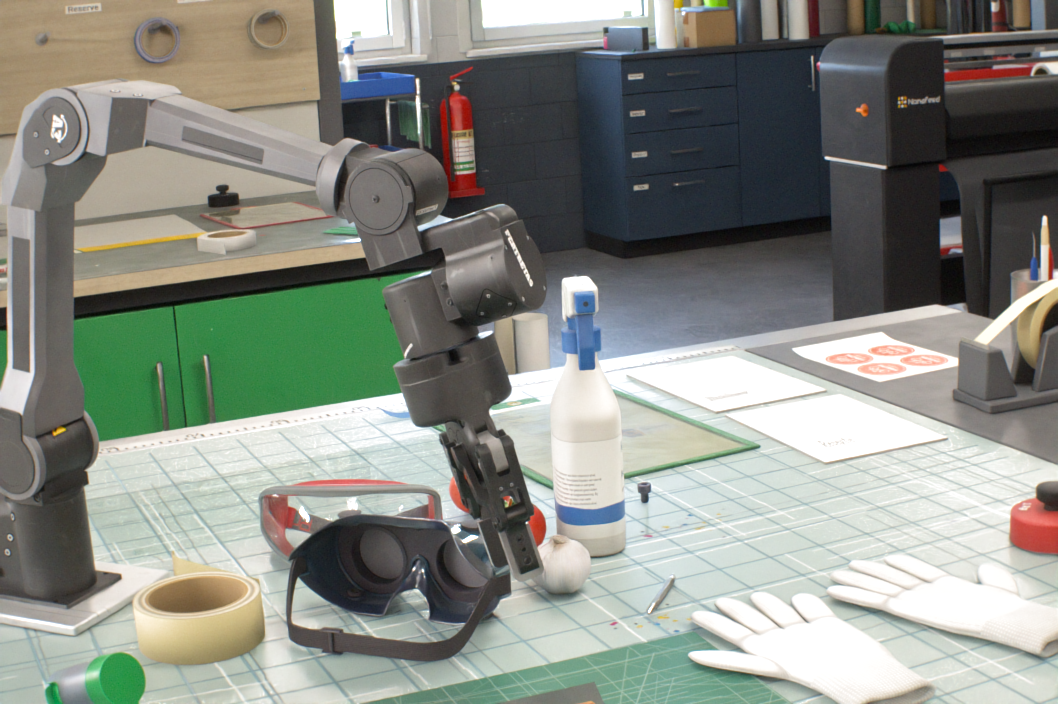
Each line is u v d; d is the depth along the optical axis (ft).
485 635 4.161
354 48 25.094
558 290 23.676
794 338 7.108
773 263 24.750
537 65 26.103
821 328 7.262
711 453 5.519
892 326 7.219
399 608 4.370
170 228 11.837
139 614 4.096
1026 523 4.441
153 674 4.009
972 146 15.226
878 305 15.118
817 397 6.162
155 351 10.390
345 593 4.392
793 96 26.275
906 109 14.608
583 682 3.827
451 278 3.719
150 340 10.365
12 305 4.276
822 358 6.729
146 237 11.491
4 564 4.499
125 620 4.365
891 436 5.580
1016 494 4.933
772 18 26.948
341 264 10.796
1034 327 5.887
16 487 4.341
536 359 12.200
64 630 4.268
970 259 15.221
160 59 12.499
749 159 26.144
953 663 3.795
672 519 4.937
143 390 10.401
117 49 12.504
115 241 11.409
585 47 26.280
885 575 4.291
